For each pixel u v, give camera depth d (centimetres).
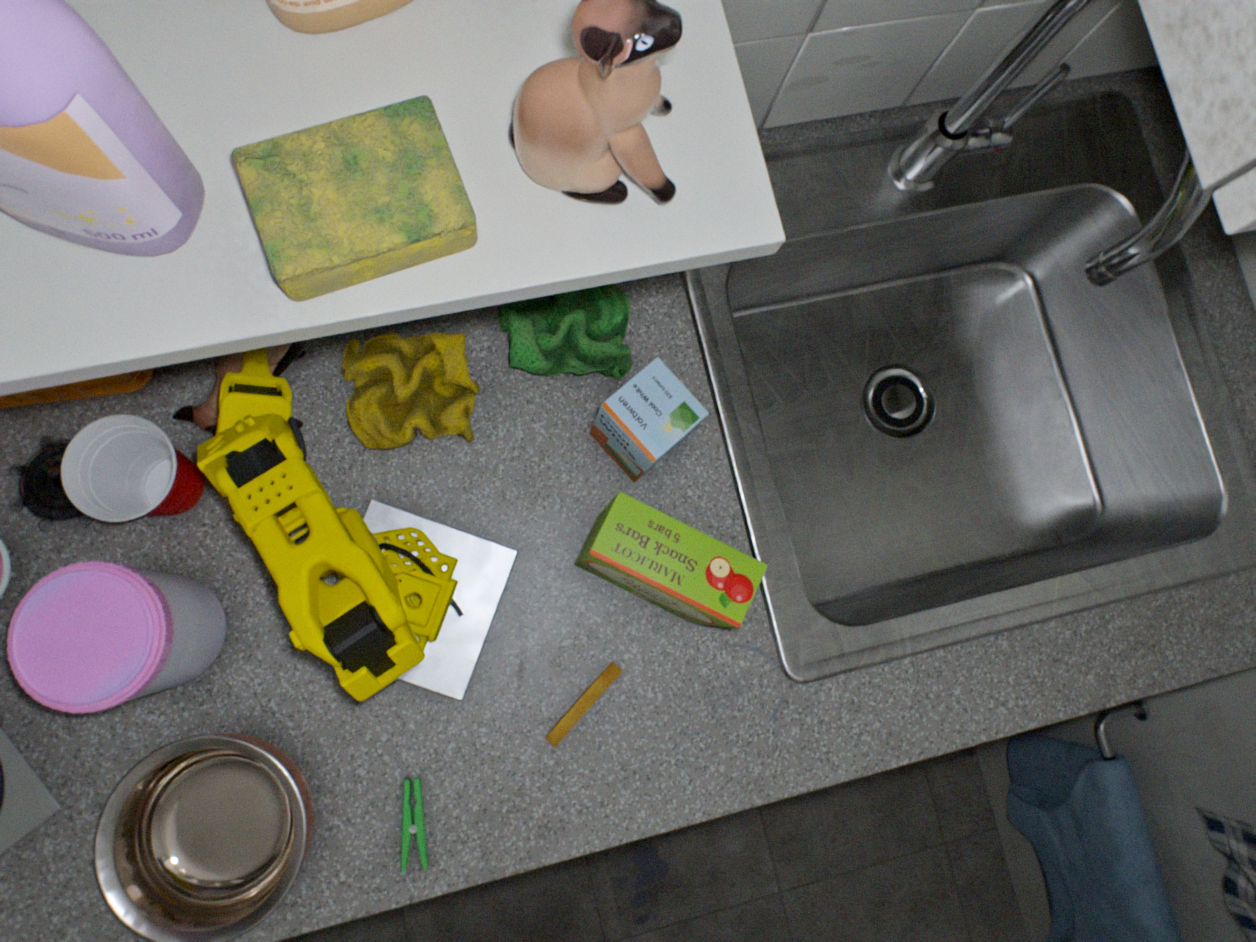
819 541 100.7
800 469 101.8
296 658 76.1
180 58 42.1
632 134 38.1
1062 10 65.0
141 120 33.7
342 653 54.3
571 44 44.6
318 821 74.2
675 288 85.6
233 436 62.1
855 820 168.8
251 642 75.9
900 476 103.1
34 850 71.4
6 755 67.8
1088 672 84.1
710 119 44.8
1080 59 90.2
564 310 82.0
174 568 76.1
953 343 106.6
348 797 74.7
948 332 106.8
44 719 73.0
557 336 79.4
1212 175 34.0
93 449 68.6
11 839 66.9
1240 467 89.2
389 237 38.5
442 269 41.9
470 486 80.2
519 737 77.1
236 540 77.1
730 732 79.3
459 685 76.0
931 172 87.0
